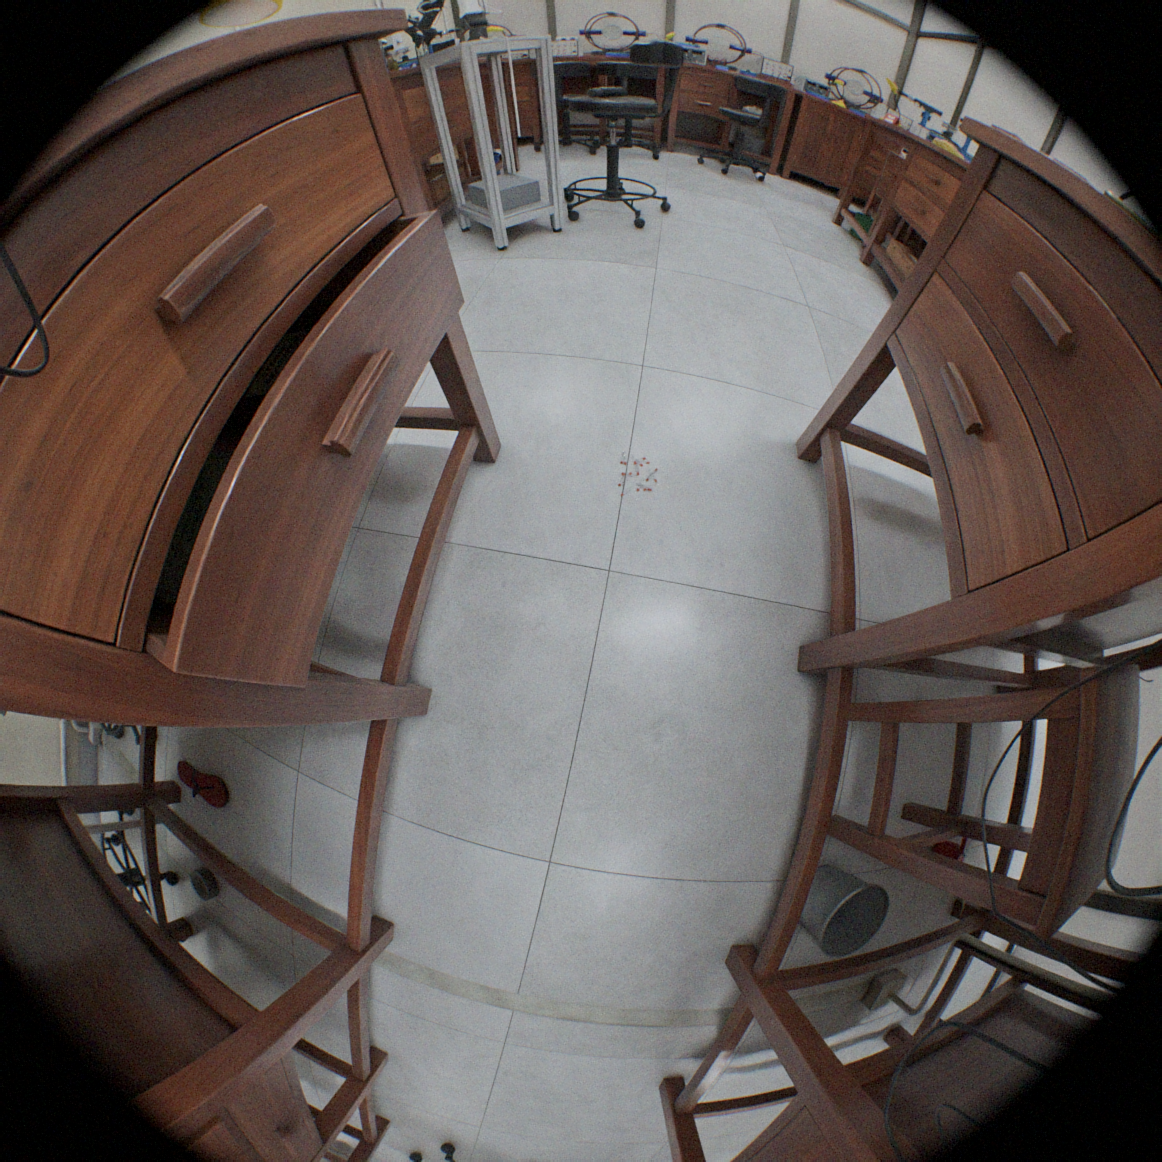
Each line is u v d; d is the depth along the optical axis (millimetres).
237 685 256
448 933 581
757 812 635
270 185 127
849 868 572
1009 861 373
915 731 645
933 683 672
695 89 1087
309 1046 341
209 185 81
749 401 897
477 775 682
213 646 191
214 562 186
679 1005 502
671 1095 340
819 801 511
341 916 582
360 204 227
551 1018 505
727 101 1117
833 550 658
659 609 758
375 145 189
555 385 925
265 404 207
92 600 114
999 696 280
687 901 590
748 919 564
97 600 118
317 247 212
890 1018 361
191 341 144
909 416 890
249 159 93
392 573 802
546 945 572
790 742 670
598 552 795
